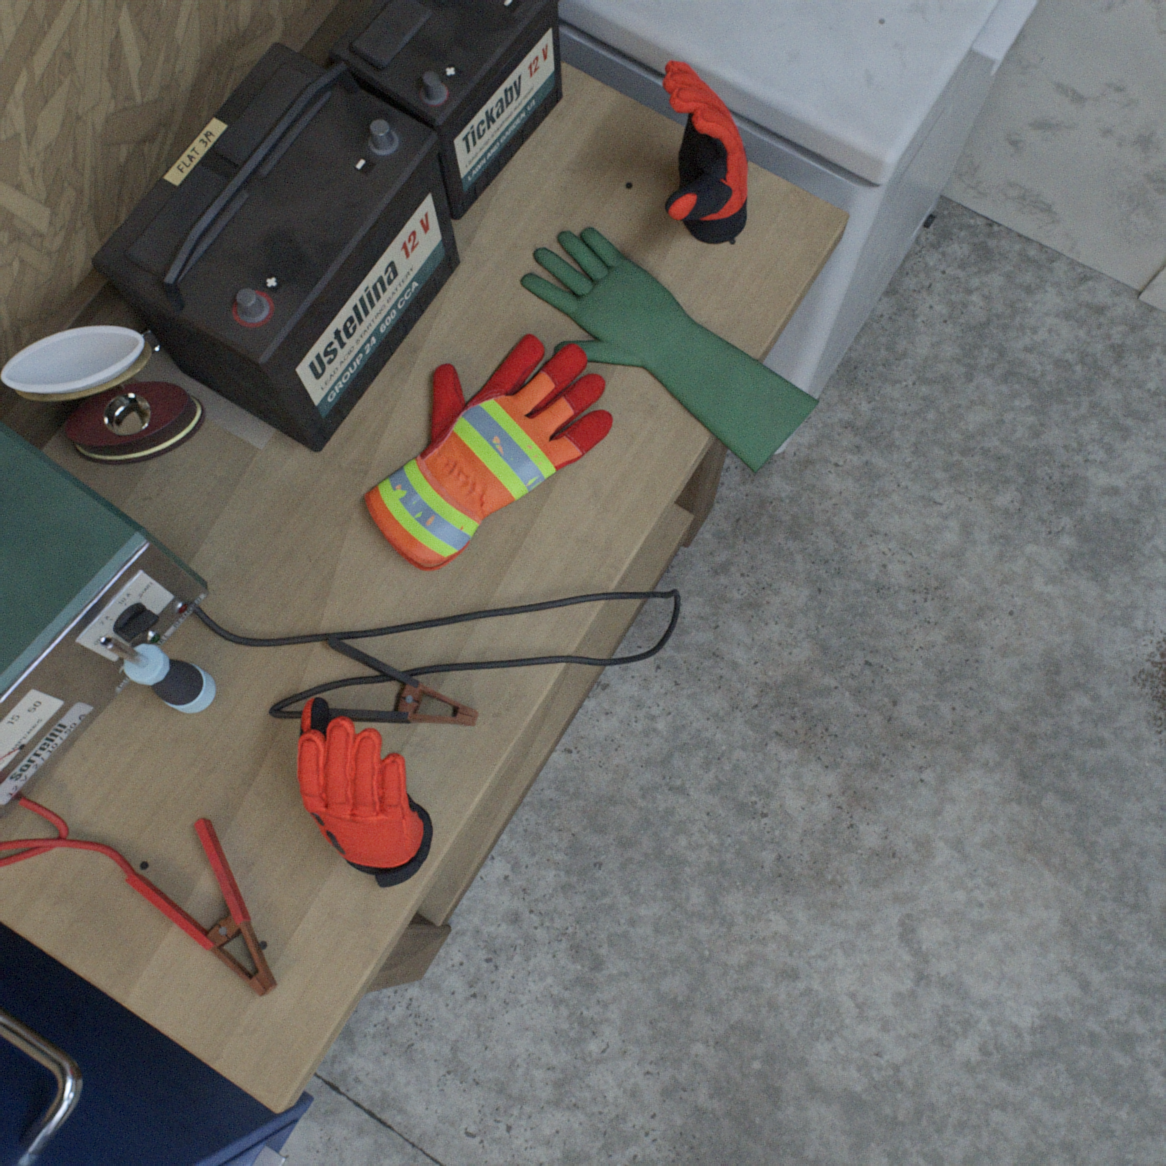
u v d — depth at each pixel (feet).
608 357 3.813
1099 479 6.693
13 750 3.153
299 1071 3.198
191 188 3.241
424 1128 5.670
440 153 3.658
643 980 5.868
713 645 6.387
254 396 3.531
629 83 4.488
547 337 3.873
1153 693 6.324
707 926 5.946
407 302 3.728
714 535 6.581
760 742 6.227
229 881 3.285
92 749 3.456
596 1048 5.775
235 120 3.335
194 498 3.693
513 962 5.890
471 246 3.975
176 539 3.652
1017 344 6.949
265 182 3.276
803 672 6.344
